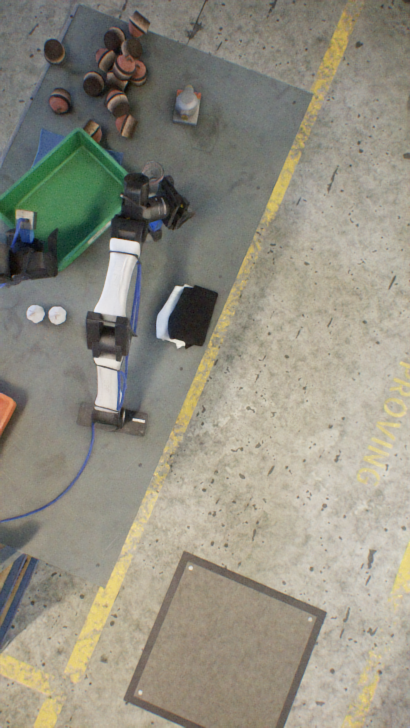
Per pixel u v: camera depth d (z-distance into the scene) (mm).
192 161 1555
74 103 1575
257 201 1541
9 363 1488
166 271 1518
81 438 1465
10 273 1131
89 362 1489
